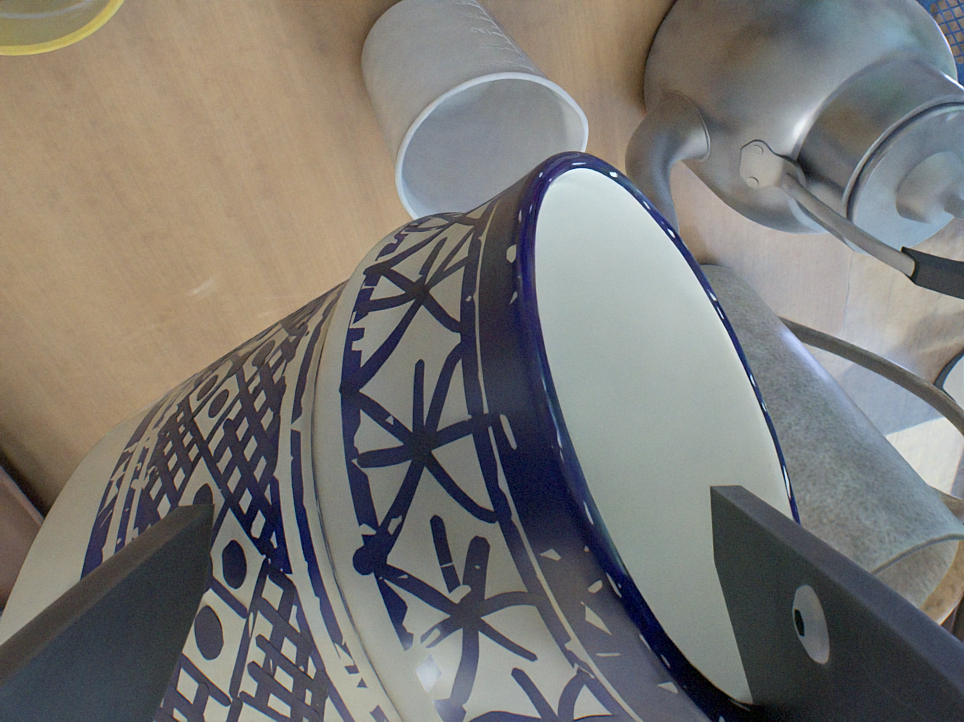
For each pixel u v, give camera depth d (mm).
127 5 291
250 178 346
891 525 339
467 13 310
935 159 312
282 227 364
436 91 260
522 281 89
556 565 77
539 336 85
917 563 402
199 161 332
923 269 275
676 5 384
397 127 268
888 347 2170
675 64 373
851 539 336
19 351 340
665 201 314
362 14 330
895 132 304
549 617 79
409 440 88
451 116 359
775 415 392
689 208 472
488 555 81
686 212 473
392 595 84
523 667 82
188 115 321
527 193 102
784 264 539
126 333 358
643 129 355
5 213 309
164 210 336
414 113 260
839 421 390
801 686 77
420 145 331
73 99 299
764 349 429
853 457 370
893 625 61
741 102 335
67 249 327
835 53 322
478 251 99
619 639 75
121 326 355
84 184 317
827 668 72
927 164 311
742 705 83
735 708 80
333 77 339
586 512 76
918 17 340
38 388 353
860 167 306
